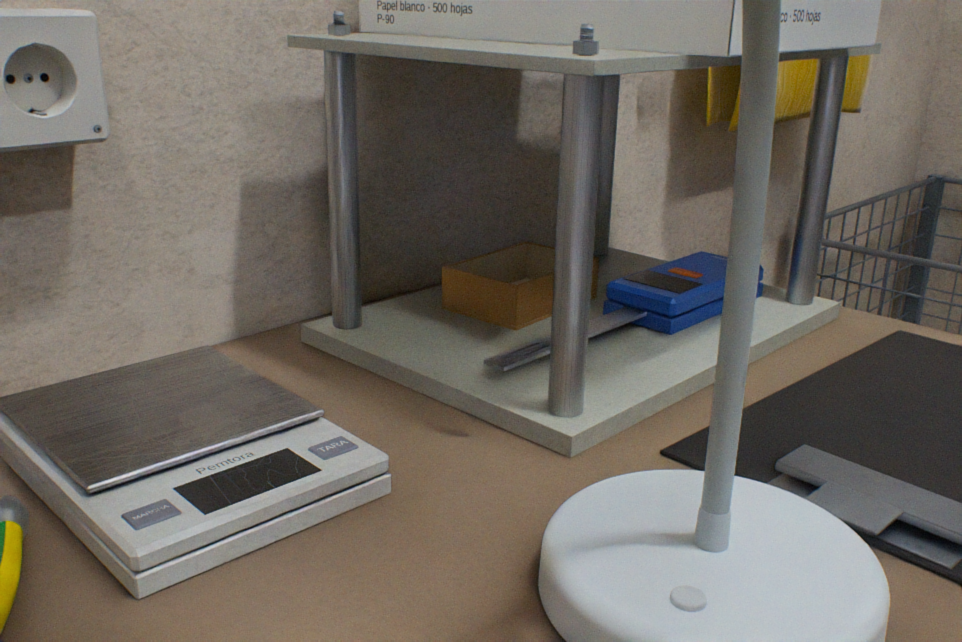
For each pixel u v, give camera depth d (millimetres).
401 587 421
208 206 673
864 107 1470
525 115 896
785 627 360
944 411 607
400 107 781
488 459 537
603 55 502
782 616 366
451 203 853
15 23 508
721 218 1224
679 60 522
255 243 710
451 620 400
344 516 476
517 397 586
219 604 407
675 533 420
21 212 580
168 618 397
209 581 422
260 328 732
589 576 389
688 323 712
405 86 779
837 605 374
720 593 379
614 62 479
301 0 687
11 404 520
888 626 403
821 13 585
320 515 468
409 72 778
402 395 619
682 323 705
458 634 391
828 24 596
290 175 717
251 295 719
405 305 750
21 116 522
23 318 597
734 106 1076
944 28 1625
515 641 388
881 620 373
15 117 520
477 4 618
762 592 380
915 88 1606
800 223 755
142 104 619
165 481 458
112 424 500
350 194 663
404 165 800
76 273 614
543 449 550
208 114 655
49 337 612
